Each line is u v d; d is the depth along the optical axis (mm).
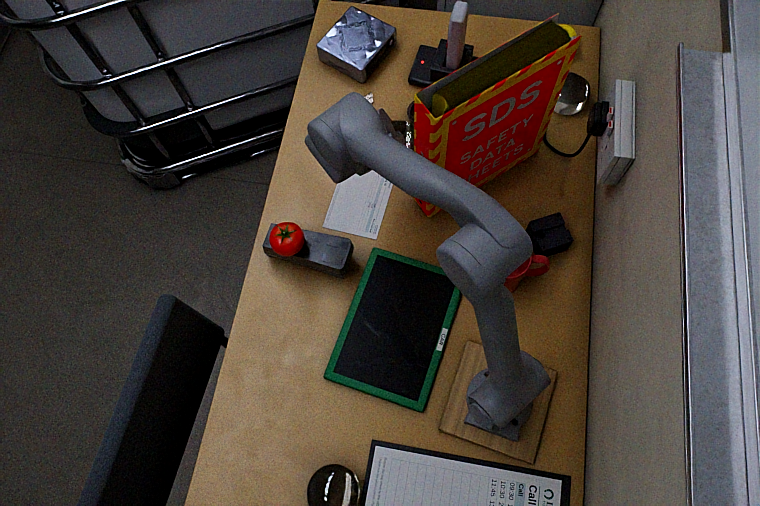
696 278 497
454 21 1014
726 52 572
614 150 875
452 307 989
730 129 541
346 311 1005
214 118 1765
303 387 959
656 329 696
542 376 814
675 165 708
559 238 998
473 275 520
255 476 910
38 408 1695
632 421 733
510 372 734
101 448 859
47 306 1811
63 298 1819
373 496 890
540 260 939
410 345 967
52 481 1619
